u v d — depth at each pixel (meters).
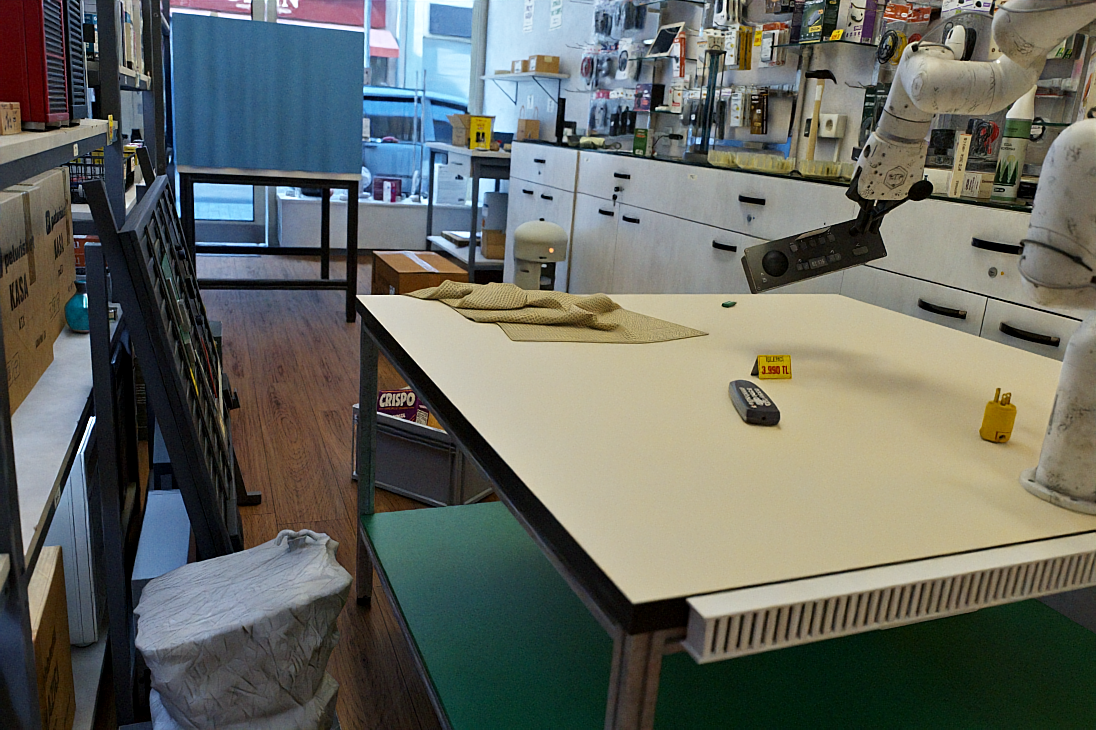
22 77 1.205
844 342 1.723
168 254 1.752
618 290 3.815
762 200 2.784
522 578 1.688
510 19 6.439
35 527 1.017
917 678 1.460
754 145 3.523
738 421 1.186
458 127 5.925
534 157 4.725
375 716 1.607
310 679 1.244
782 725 1.316
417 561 1.722
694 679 1.413
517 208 5.007
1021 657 1.544
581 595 0.826
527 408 1.172
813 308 2.059
